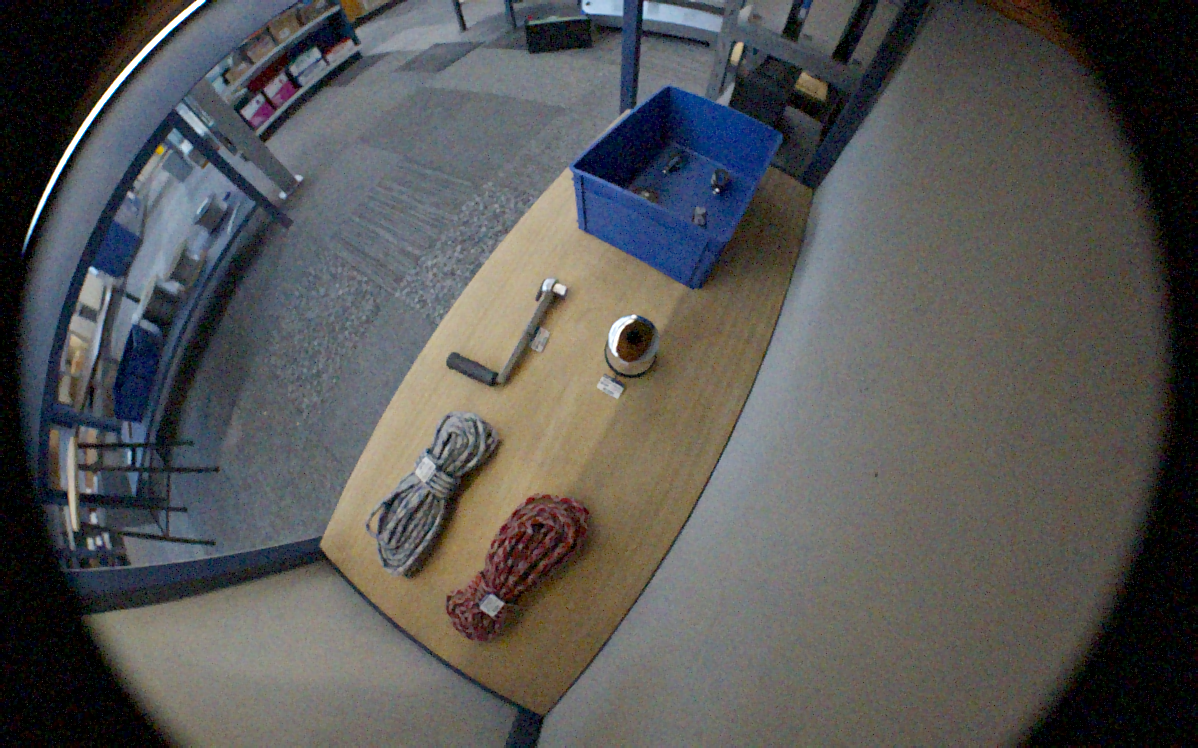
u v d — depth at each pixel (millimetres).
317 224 965
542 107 1087
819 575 169
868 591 121
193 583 161
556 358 575
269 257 940
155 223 1380
